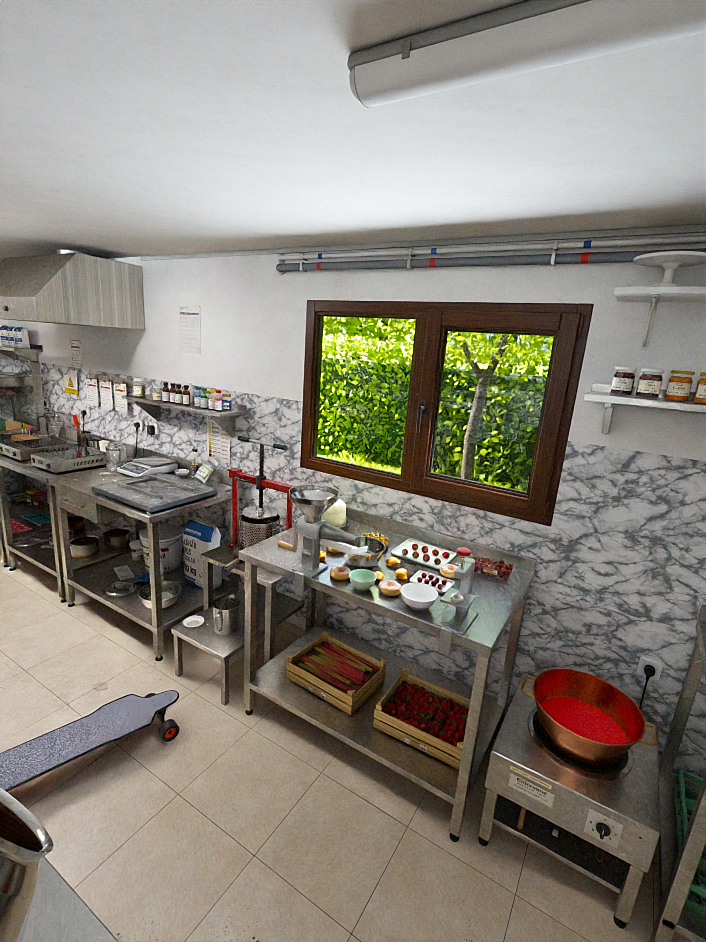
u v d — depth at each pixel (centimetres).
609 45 63.7
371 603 175.3
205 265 282.8
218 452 305.7
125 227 227.9
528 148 111.8
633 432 181.5
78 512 280.0
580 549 199.7
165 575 319.4
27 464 315.6
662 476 179.0
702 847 133.0
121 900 153.8
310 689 223.2
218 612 241.4
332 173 137.2
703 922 141.9
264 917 152.0
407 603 169.2
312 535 188.3
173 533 324.0
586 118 96.3
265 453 285.4
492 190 141.5
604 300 178.4
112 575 314.3
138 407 343.6
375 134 110.4
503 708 223.0
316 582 188.0
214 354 292.8
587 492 194.0
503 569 200.0
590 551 197.7
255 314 269.5
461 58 71.3
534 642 218.1
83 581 304.2
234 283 273.5
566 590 205.9
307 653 242.4
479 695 161.8
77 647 274.1
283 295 256.7
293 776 202.3
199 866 165.3
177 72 90.4
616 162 115.9
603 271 176.9
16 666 255.3
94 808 182.6
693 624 182.8
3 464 319.3
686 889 137.5
